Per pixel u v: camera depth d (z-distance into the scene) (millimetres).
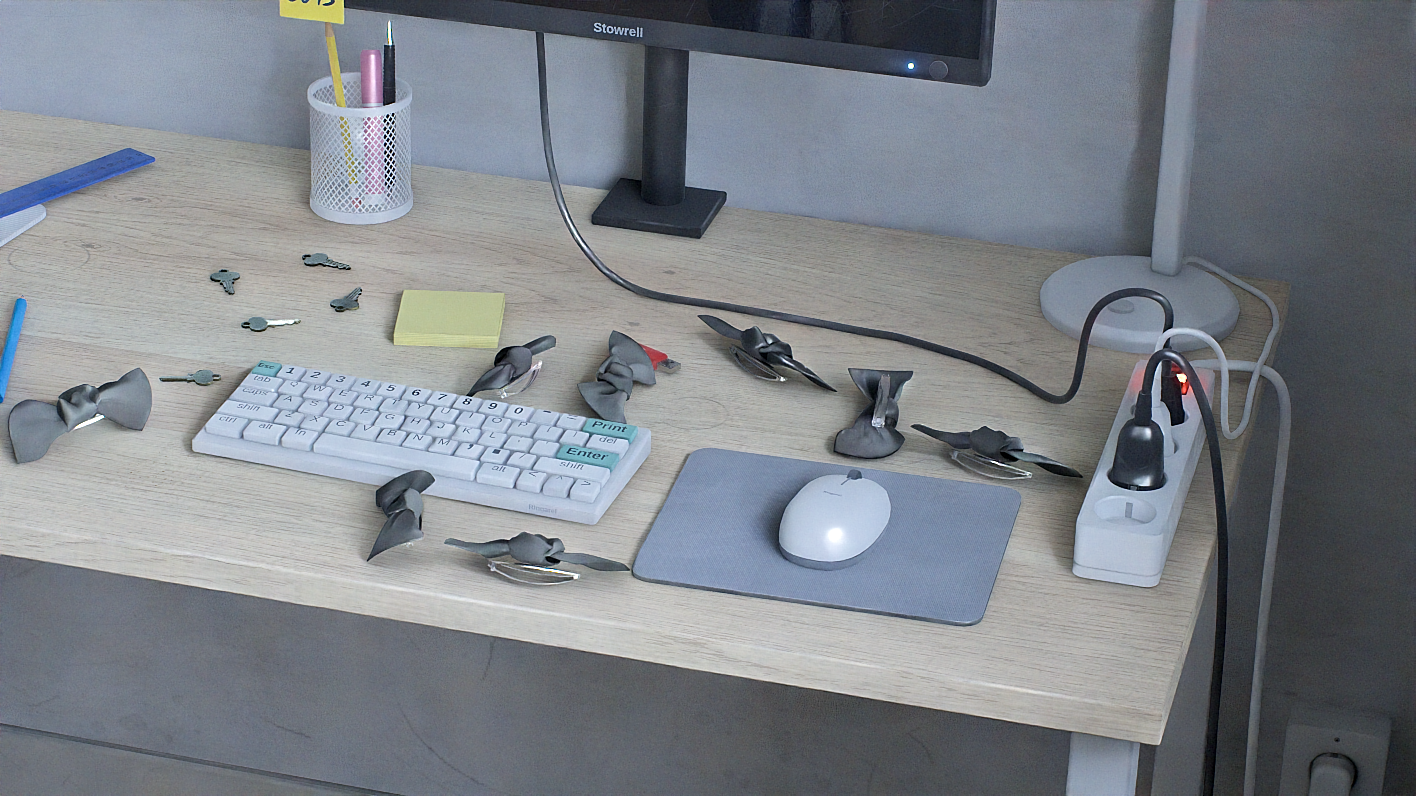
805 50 2476
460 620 2228
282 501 2330
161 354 2526
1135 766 2216
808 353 2560
